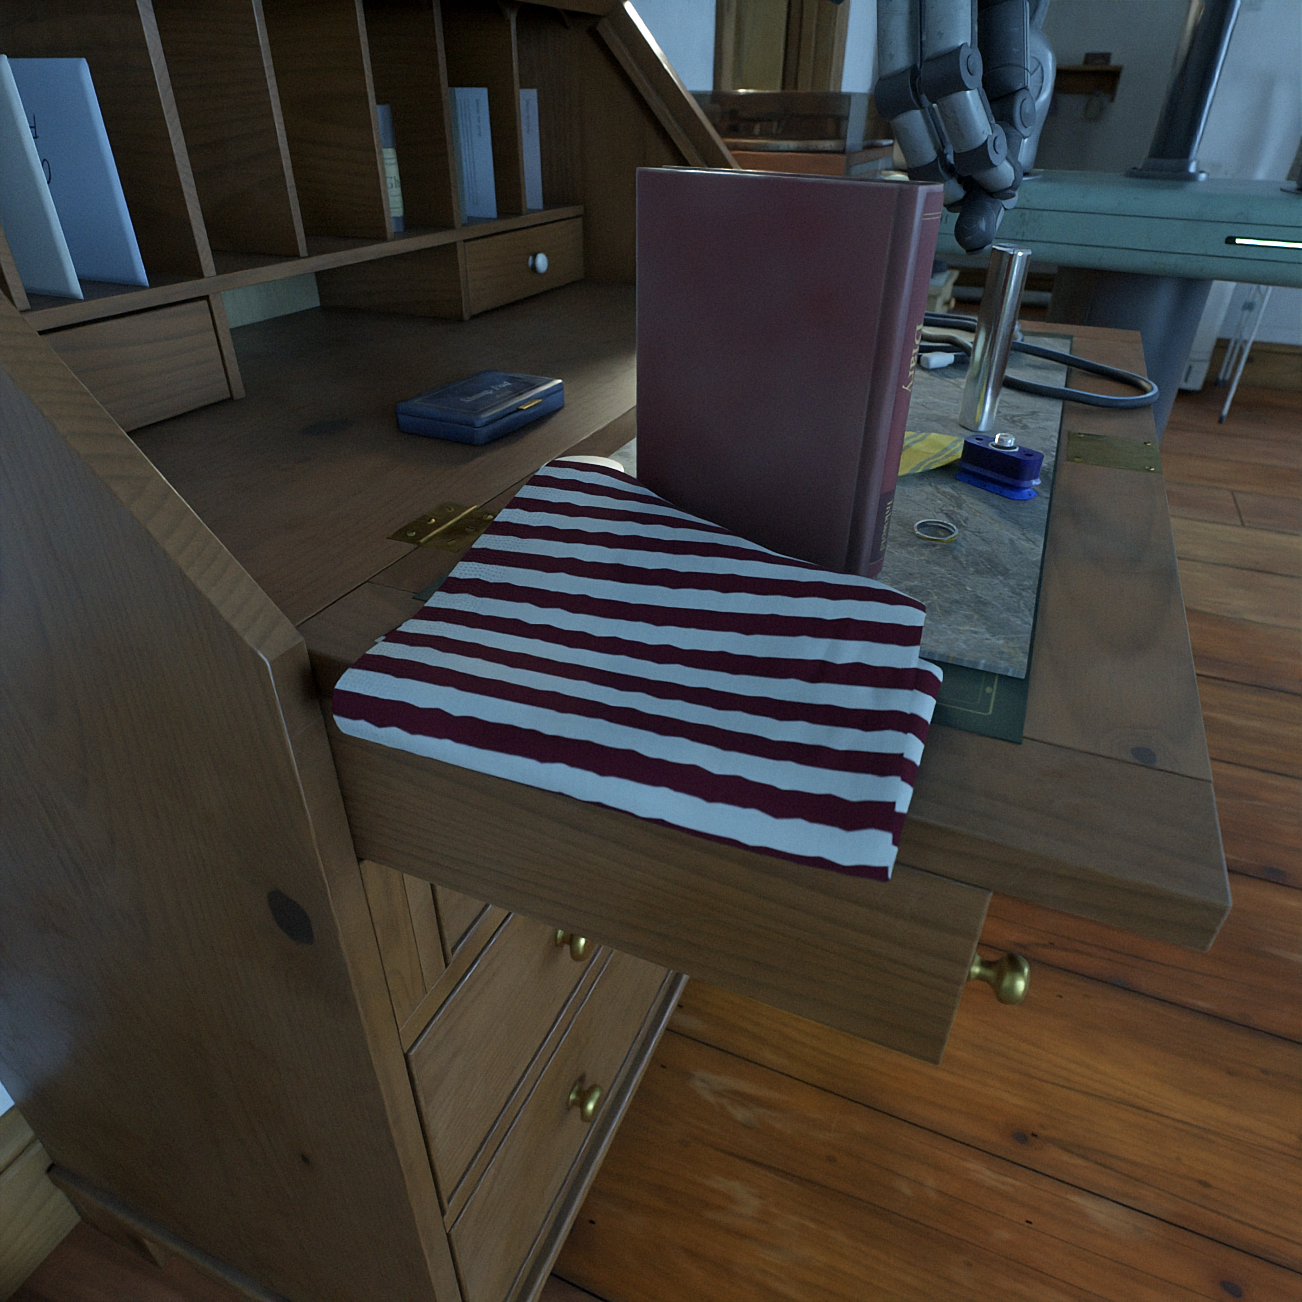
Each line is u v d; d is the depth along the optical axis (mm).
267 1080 507
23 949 561
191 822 391
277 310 830
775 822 258
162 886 435
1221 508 2430
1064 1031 1058
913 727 282
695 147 896
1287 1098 990
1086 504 465
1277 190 902
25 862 489
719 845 298
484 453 520
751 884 301
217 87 593
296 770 339
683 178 348
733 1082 999
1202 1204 893
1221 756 1507
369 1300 639
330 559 399
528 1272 744
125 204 509
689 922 324
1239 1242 864
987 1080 1004
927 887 271
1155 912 244
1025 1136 950
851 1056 1027
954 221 1003
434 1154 523
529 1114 667
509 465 503
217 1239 722
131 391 533
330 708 346
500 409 537
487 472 493
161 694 349
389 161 724
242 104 592
